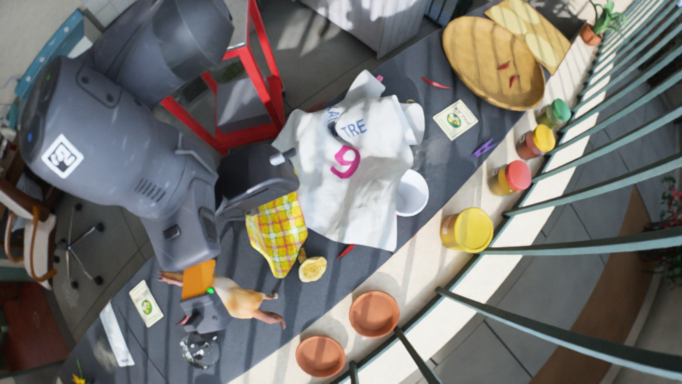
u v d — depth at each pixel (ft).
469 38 2.084
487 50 2.056
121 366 1.402
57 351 3.590
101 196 0.418
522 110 1.787
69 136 0.289
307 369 1.445
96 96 0.334
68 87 0.267
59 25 2.476
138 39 0.431
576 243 0.731
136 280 1.600
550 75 2.048
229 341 1.526
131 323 1.512
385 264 1.658
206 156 0.734
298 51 5.507
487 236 1.423
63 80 0.255
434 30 5.721
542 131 1.547
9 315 3.486
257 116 3.987
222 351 1.506
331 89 5.259
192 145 0.672
